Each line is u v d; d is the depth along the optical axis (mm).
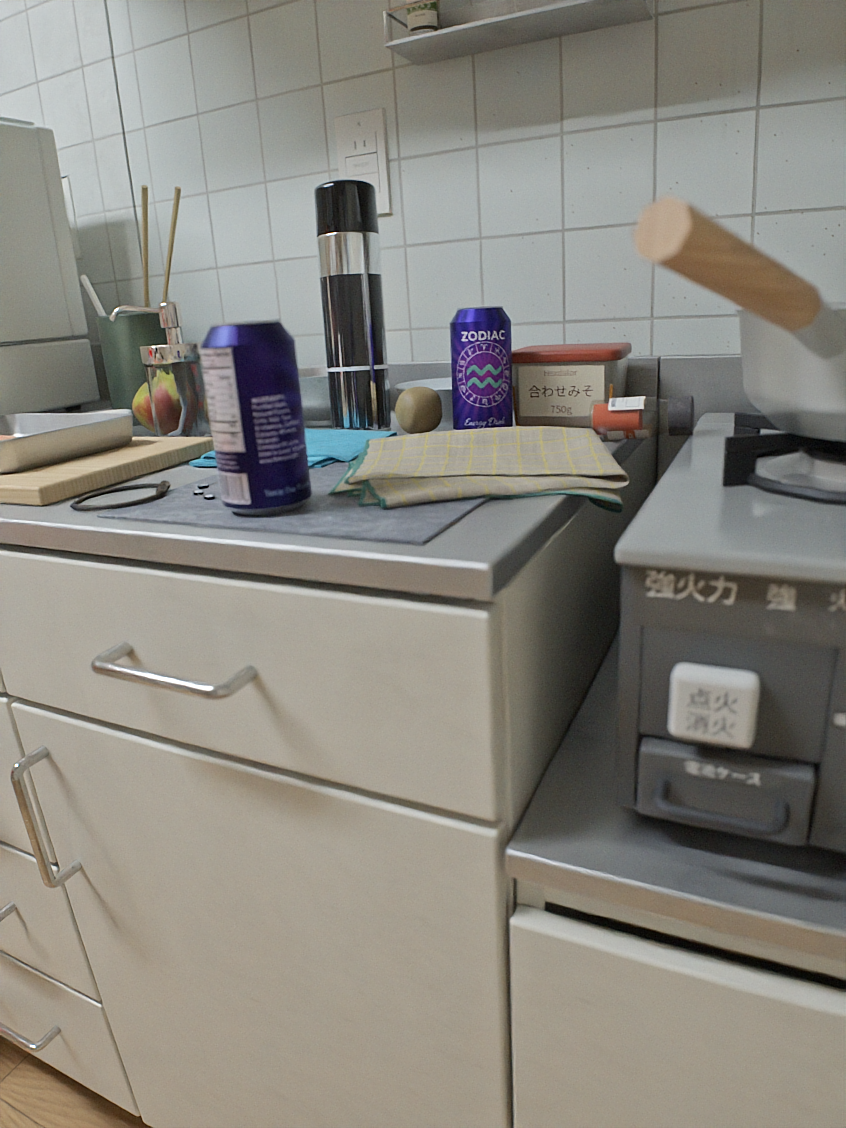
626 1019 422
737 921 367
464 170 835
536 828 435
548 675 482
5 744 626
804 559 329
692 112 719
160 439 734
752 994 378
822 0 642
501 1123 504
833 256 708
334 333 737
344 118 870
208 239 1012
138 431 925
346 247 708
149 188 1027
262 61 894
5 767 640
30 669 570
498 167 818
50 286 965
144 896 607
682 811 366
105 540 480
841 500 400
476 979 465
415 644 399
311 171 915
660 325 799
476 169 829
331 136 889
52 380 983
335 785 473
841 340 368
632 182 764
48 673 561
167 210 1026
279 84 895
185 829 548
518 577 405
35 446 615
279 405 451
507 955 463
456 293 886
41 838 597
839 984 763
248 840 519
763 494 435
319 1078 586
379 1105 562
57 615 531
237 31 895
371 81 846
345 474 568
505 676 404
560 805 453
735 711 356
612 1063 438
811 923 352
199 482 586
